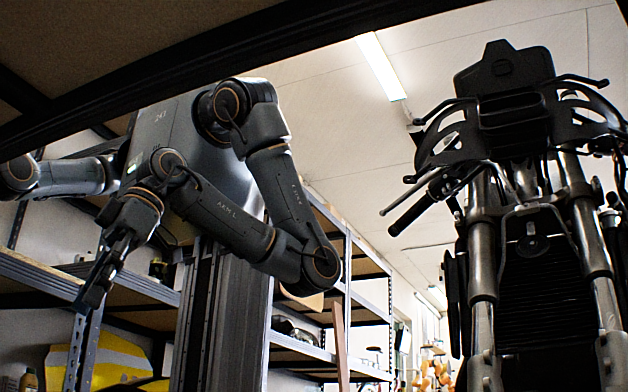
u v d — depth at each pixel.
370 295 5.089
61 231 1.898
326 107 3.224
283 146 0.881
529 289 0.981
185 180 0.736
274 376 3.155
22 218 1.720
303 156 3.794
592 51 2.544
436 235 5.072
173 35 0.429
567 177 0.934
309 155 3.777
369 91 3.051
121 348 2.024
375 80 2.953
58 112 0.528
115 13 0.404
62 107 0.528
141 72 0.474
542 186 0.967
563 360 0.956
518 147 0.848
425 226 4.875
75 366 1.165
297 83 3.018
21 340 1.627
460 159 0.858
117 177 1.097
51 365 1.646
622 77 2.701
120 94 0.471
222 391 0.871
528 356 0.988
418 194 4.264
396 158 3.751
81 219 2.004
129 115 2.091
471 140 0.868
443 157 0.894
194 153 0.902
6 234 1.659
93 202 2.022
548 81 0.921
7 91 0.501
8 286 1.351
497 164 1.028
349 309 2.907
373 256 3.483
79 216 1.997
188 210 0.745
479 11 2.392
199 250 1.059
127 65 0.465
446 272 1.029
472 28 2.505
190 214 0.752
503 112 0.816
